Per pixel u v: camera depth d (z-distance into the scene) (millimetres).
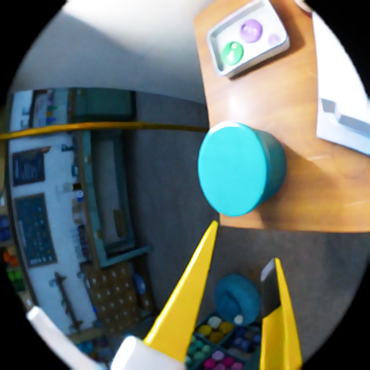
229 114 320
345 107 109
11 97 1259
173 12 334
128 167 2530
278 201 266
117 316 1936
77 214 1920
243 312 904
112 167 2502
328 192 197
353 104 100
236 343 984
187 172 1580
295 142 232
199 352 948
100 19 290
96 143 2331
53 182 1875
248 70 272
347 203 172
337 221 186
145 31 389
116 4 262
